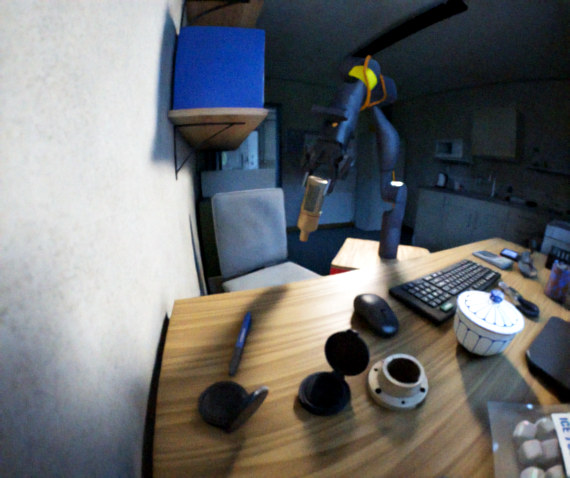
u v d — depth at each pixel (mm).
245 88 566
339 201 3608
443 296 385
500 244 775
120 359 175
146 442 155
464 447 126
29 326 67
